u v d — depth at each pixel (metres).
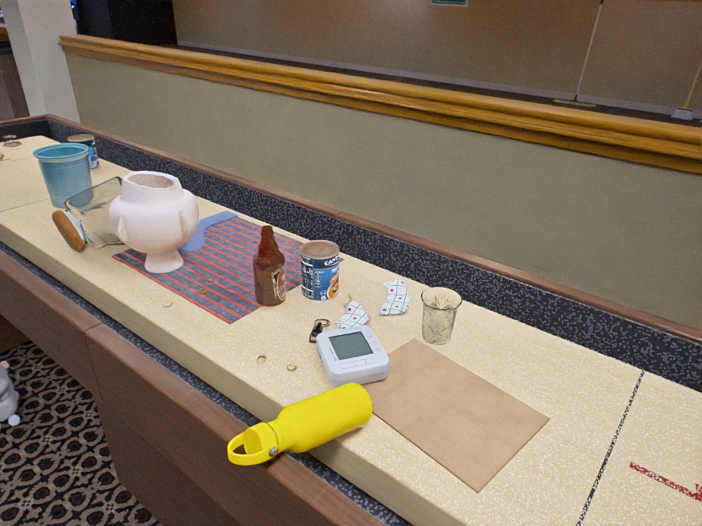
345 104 2.901
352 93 2.825
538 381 0.939
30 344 2.148
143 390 0.869
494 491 0.730
